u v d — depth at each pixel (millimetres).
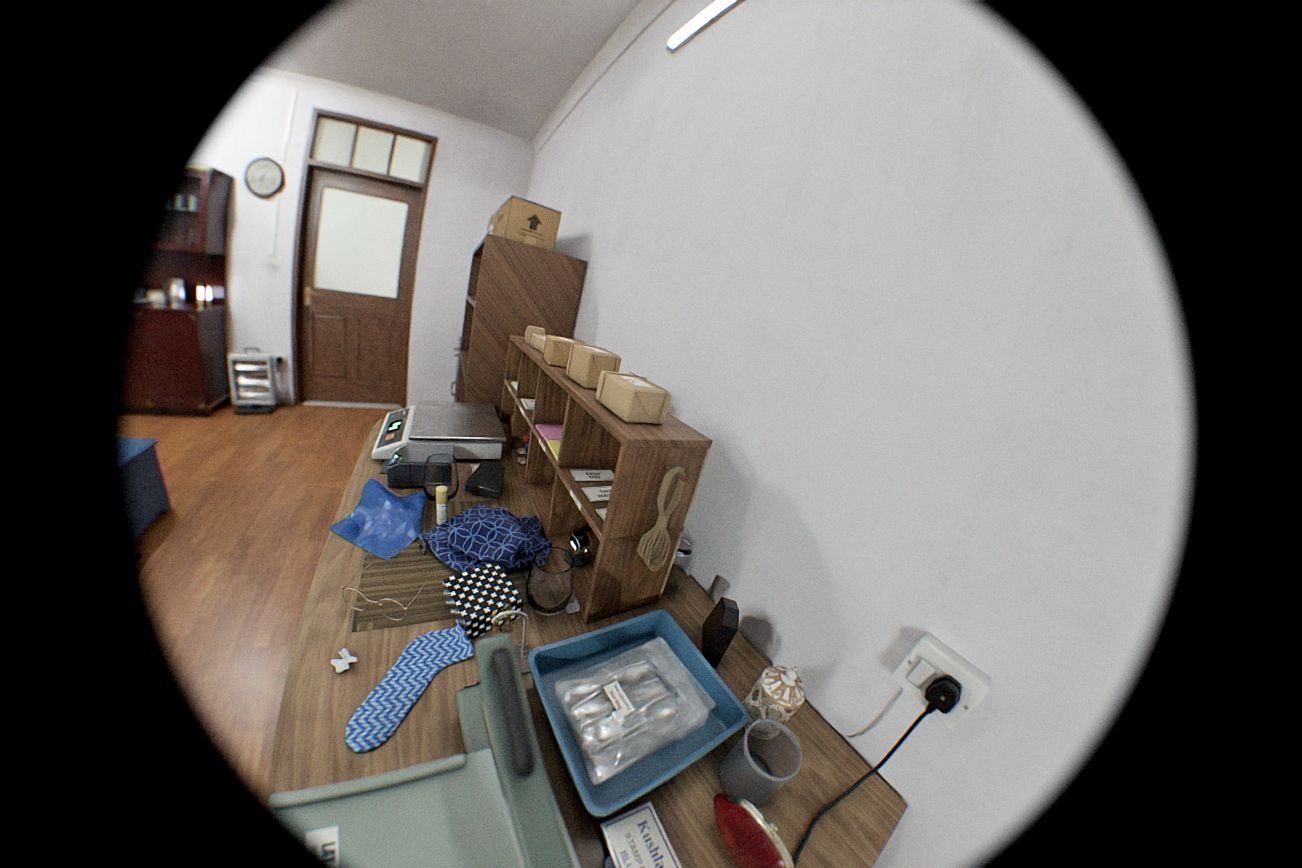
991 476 349
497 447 1055
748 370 693
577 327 1508
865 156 469
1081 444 269
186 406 1647
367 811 206
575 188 1682
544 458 983
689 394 848
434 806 234
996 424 346
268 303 2055
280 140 1651
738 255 717
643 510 553
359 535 607
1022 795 248
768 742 402
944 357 398
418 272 2651
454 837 216
